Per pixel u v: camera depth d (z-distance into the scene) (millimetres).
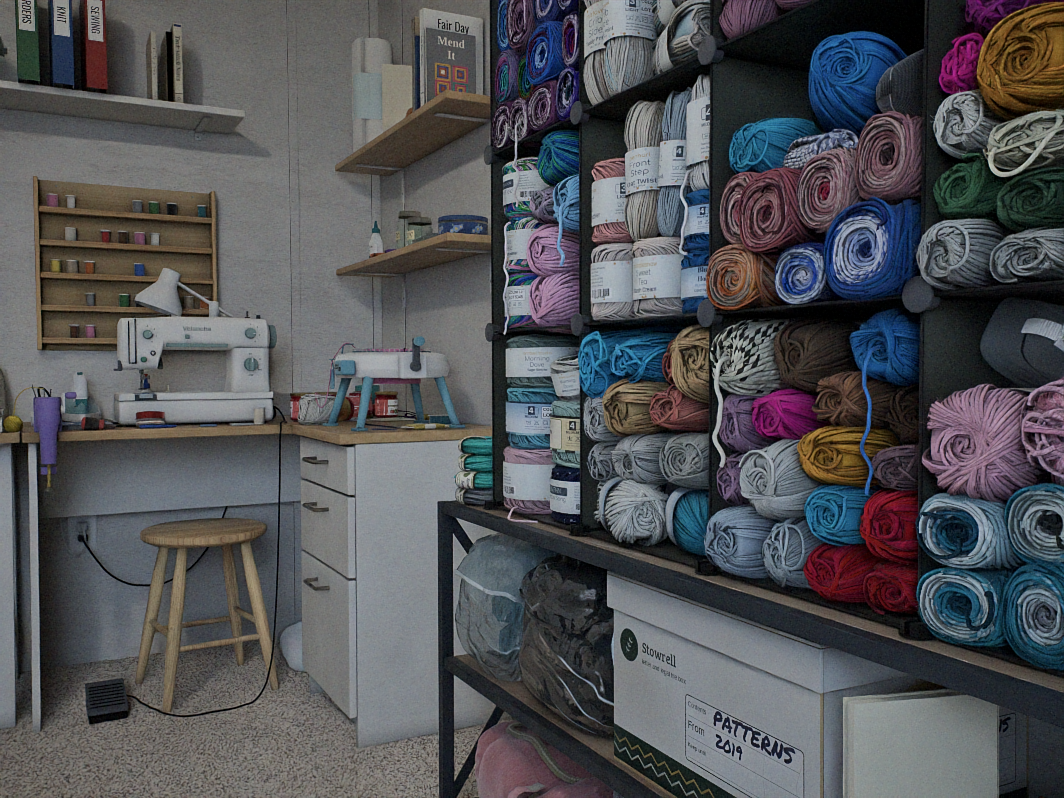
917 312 866
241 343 2692
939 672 804
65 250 2890
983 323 907
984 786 920
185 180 3051
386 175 3238
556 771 1633
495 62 1667
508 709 1540
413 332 3088
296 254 3213
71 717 2494
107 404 2964
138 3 2976
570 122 1446
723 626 1089
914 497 908
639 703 1256
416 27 2529
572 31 1434
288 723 2429
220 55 3090
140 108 2804
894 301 941
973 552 818
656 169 1272
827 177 968
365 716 2274
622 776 1259
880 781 894
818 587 985
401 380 2441
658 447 1286
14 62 2828
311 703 2575
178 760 2215
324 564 2444
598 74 1349
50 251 2872
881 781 895
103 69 2680
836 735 977
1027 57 773
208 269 3079
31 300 2862
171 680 2529
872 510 924
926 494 878
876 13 1015
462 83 2504
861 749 889
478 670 1702
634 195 1293
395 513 2294
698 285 1173
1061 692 729
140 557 3020
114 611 2990
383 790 2048
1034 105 775
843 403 969
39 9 2854
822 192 974
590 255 1413
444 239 2345
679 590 1124
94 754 2249
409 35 3064
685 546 1217
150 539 2579
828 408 990
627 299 1331
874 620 925
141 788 2065
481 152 2597
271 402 2704
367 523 2263
